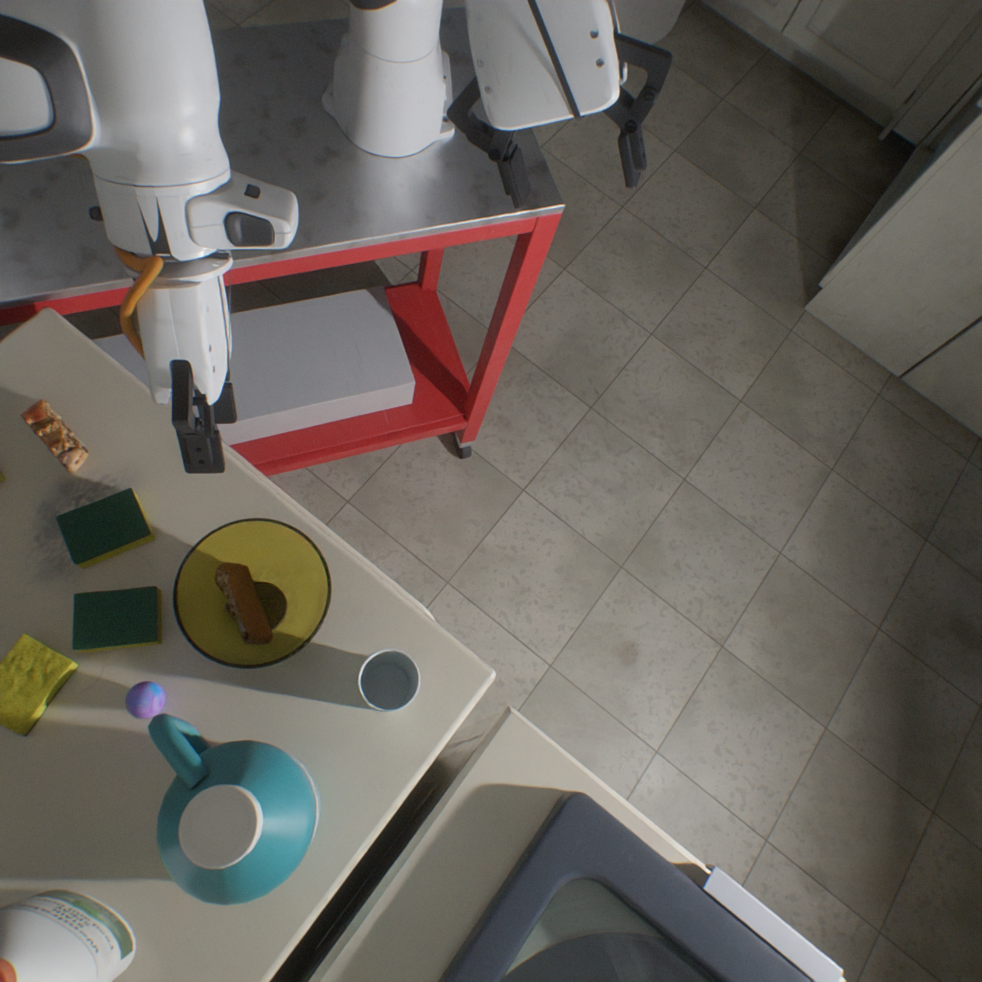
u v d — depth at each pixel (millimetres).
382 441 1698
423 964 751
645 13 2362
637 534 1949
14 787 746
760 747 1813
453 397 1750
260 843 563
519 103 562
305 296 2028
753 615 1925
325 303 1664
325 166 1058
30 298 926
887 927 1720
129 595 801
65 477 855
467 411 1725
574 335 2124
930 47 2274
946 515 2121
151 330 555
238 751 611
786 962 784
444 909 770
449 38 1178
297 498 1836
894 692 1916
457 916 770
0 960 532
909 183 2351
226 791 532
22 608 802
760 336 2228
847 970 1675
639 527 1957
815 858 1746
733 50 2627
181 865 570
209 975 719
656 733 1784
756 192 2419
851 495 2093
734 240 2336
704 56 2593
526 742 839
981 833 1829
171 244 524
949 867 1789
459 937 764
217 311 587
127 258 542
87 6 440
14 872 722
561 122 2386
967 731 1913
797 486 2075
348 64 1004
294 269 1041
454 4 2071
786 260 2343
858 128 2596
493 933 749
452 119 600
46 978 561
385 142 1063
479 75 557
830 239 2402
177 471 878
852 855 1762
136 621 793
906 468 2153
